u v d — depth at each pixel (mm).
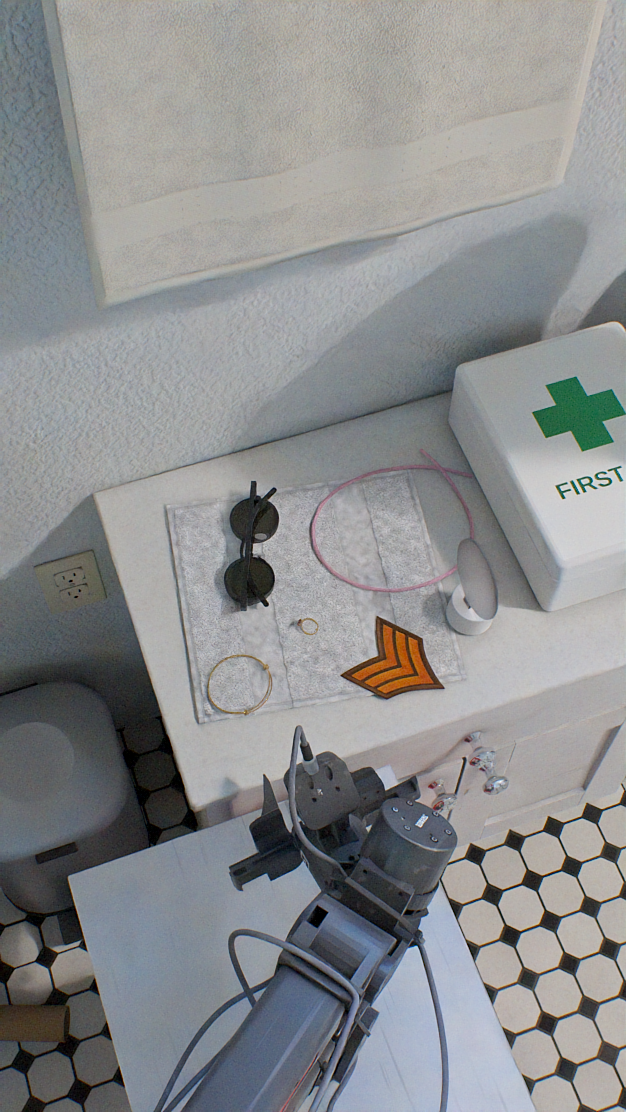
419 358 1352
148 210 928
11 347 1131
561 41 928
